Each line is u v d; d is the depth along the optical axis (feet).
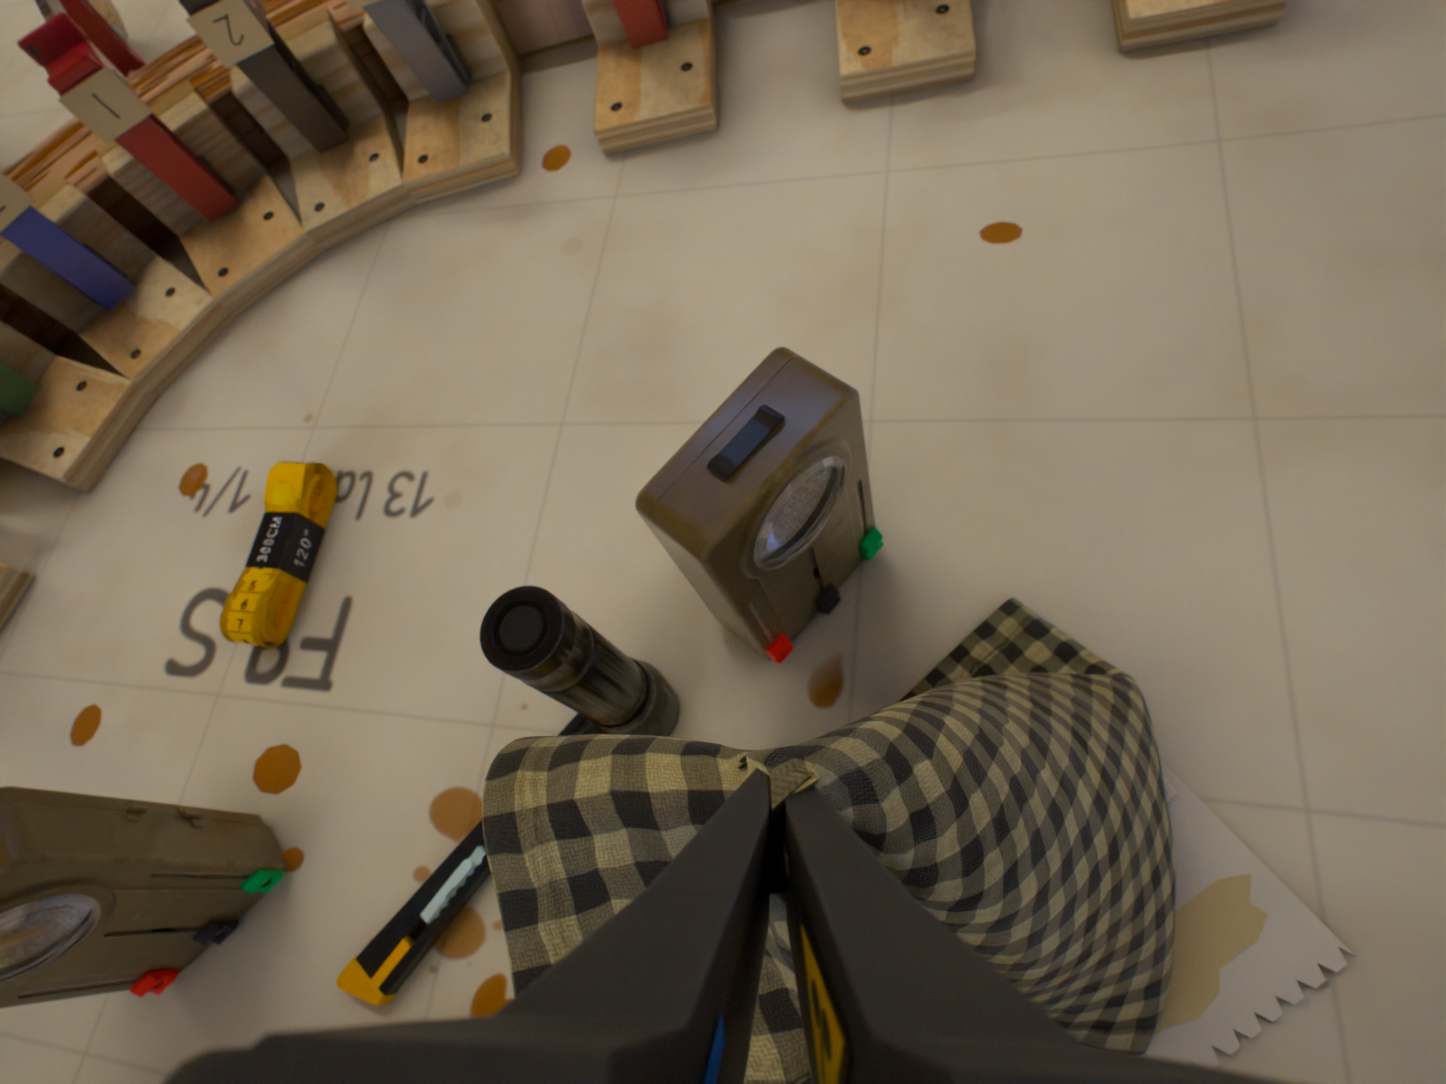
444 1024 0.189
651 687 0.985
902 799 0.432
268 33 1.413
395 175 1.601
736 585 0.835
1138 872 0.726
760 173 1.441
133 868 0.911
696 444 0.787
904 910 0.266
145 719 1.301
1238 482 1.027
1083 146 1.292
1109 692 0.841
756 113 1.504
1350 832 0.857
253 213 1.667
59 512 1.542
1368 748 0.882
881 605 1.078
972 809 0.493
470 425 1.375
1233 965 0.830
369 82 1.688
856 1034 0.226
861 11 1.457
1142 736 0.826
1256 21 1.288
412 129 1.647
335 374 1.505
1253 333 1.100
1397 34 1.230
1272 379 1.068
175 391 1.598
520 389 1.379
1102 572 1.025
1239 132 1.231
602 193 1.520
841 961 0.242
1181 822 0.890
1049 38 1.400
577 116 1.627
